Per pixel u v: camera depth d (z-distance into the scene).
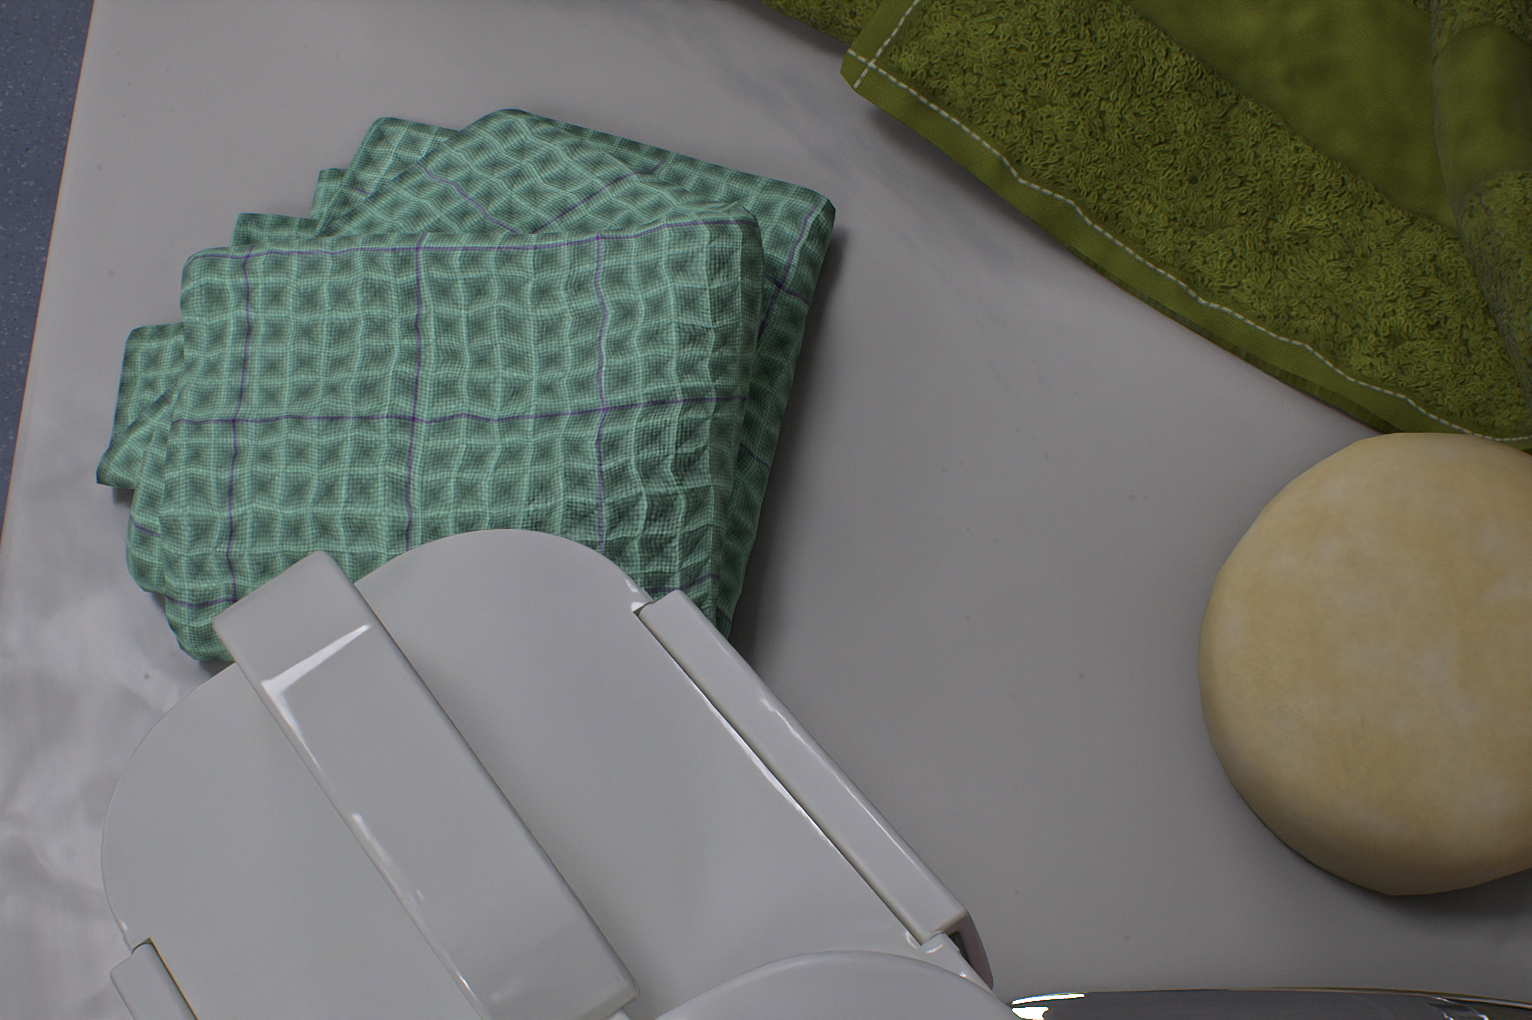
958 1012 0.312
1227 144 0.551
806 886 0.338
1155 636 0.523
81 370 0.555
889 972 0.314
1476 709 0.472
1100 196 0.549
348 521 0.501
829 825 0.344
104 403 0.552
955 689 0.520
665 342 0.506
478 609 0.382
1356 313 0.543
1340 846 0.483
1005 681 0.520
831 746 0.517
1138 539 0.531
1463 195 0.515
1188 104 0.549
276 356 0.516
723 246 0.509
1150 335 0.548
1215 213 0.550
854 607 0.528
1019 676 0.521
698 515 0.503
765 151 0.568
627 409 0.502
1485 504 0.488
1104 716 0.517
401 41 0.583
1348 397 0.533
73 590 0.536
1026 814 0.510
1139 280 0.547
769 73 0.576
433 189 0.546
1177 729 0.515
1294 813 0.484
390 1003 0.342
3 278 1.585
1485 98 0.514
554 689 0.369
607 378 0.505
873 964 0.314
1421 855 0.476
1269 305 0.544
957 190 0.563
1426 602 0.480
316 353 0.514
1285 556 0.490
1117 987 0.496
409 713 0.325
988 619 0.525
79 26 1.653
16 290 1.582
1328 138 0.550
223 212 0.568
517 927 0.315
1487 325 0.541
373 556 0.500
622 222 0.534
